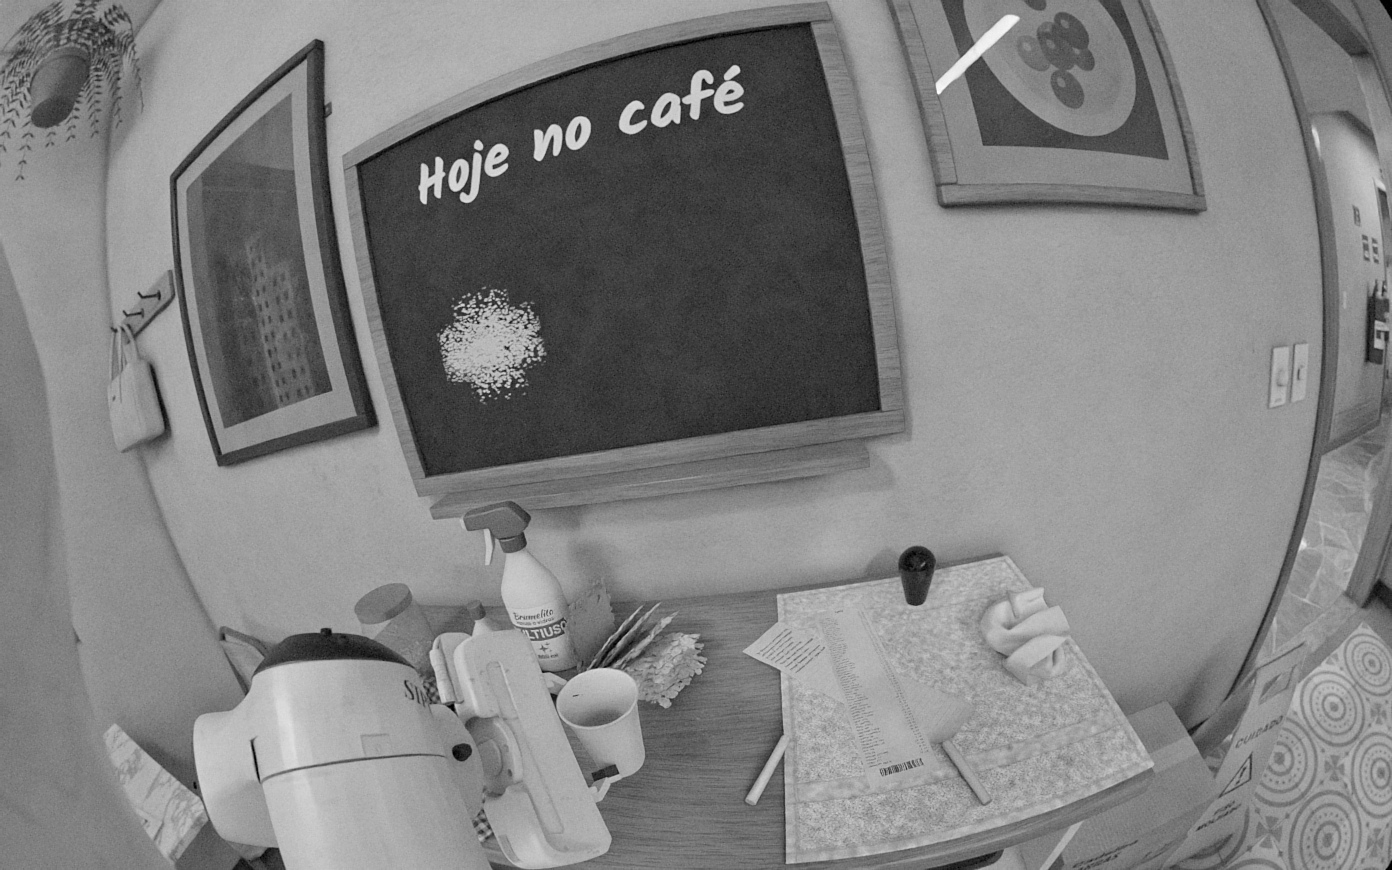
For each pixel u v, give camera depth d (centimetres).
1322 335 41.0
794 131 50.7
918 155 50.6
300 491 78.3
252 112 54.5
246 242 62.6
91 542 64.9
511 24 49.9
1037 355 55.9
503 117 53.4
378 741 14.9
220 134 56.1
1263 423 50.5
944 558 66.3
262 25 49.1
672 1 47.5
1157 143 41.3
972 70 44.5
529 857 25.0
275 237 61.7
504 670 34.8
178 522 92.1
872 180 50.5
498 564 75.8
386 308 63.3
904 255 54.8
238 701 104.9
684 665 55.3
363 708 15.4
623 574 73.2
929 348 57.9
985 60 43.6
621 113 52.1
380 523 77.1
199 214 61.7
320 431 70.3
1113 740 29.2
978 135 47.4
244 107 53.5
